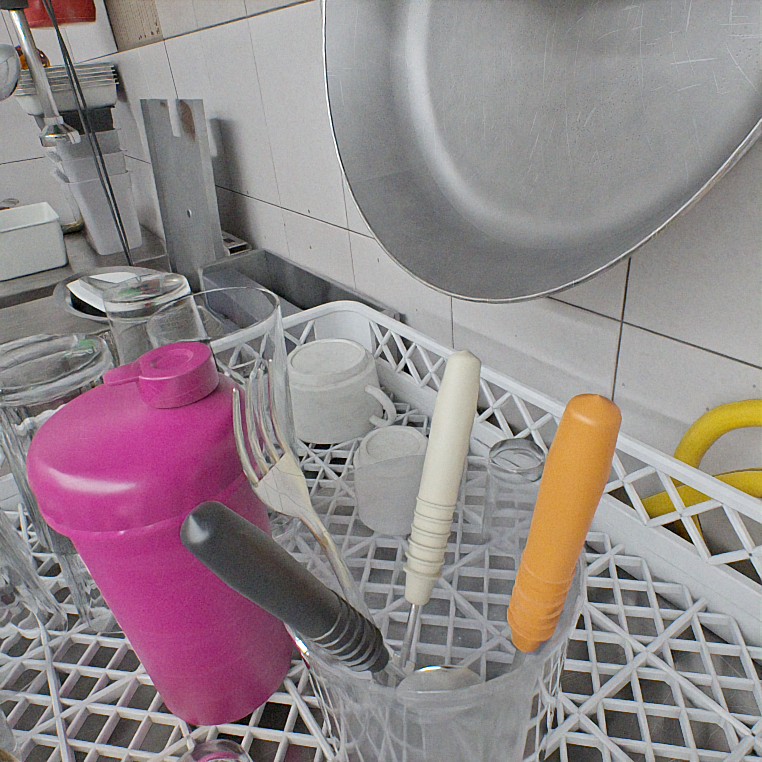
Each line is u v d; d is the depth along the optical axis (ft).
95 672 1.078
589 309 1.518
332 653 0.632
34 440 0.764
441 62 1.471
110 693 1.039
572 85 1.170
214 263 3.049
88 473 0.684
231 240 3.323
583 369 1.607
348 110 1.532
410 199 1.495
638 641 1.030
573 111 1.177
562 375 1.683
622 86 1.084
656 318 1.360
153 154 3.819
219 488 0.740
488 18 1.324
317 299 2.807
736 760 0.842
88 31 5.090
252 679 0.938
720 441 1.332
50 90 4.002
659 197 1.050
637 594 1.184
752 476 1.017
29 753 0.976
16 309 3.725
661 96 1.027
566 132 1.198
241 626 0.874
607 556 1.185
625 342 1.458
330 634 0.606
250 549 0.512
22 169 6.142
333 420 1.589
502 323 1.825
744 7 0.901
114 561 0.746
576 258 1.134
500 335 1.854
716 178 0.759
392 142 1.545
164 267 5.018
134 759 0.946
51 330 3.344
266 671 0.959
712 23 0.942
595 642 1.101
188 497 0.712
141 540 0.725
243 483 0.775
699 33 0.960
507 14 1.279
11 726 1.015
